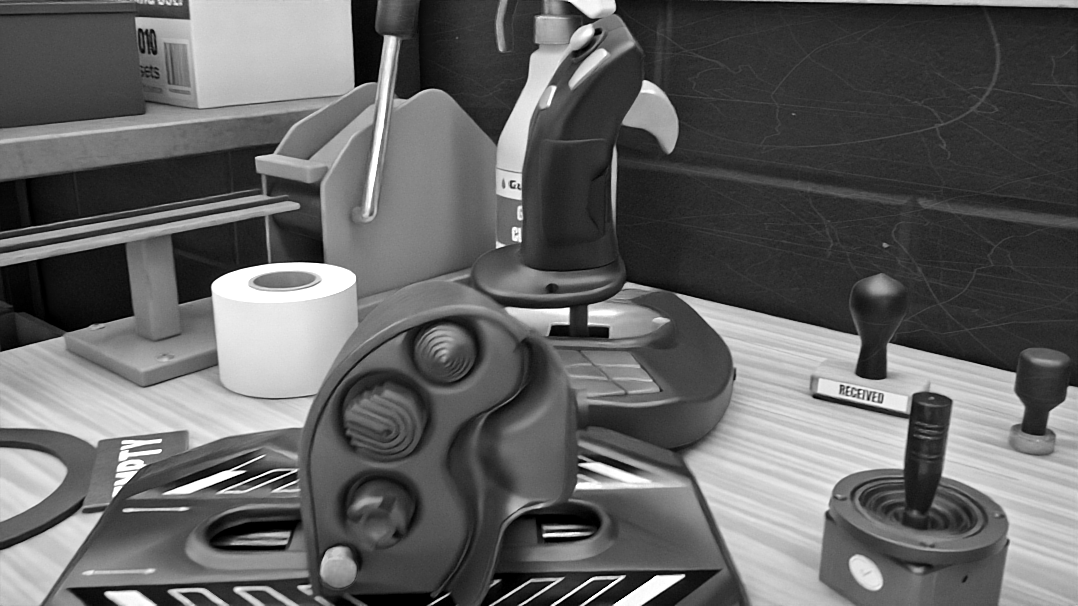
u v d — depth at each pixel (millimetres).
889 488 416
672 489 418
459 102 916
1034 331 634
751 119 729
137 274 641
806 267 727
